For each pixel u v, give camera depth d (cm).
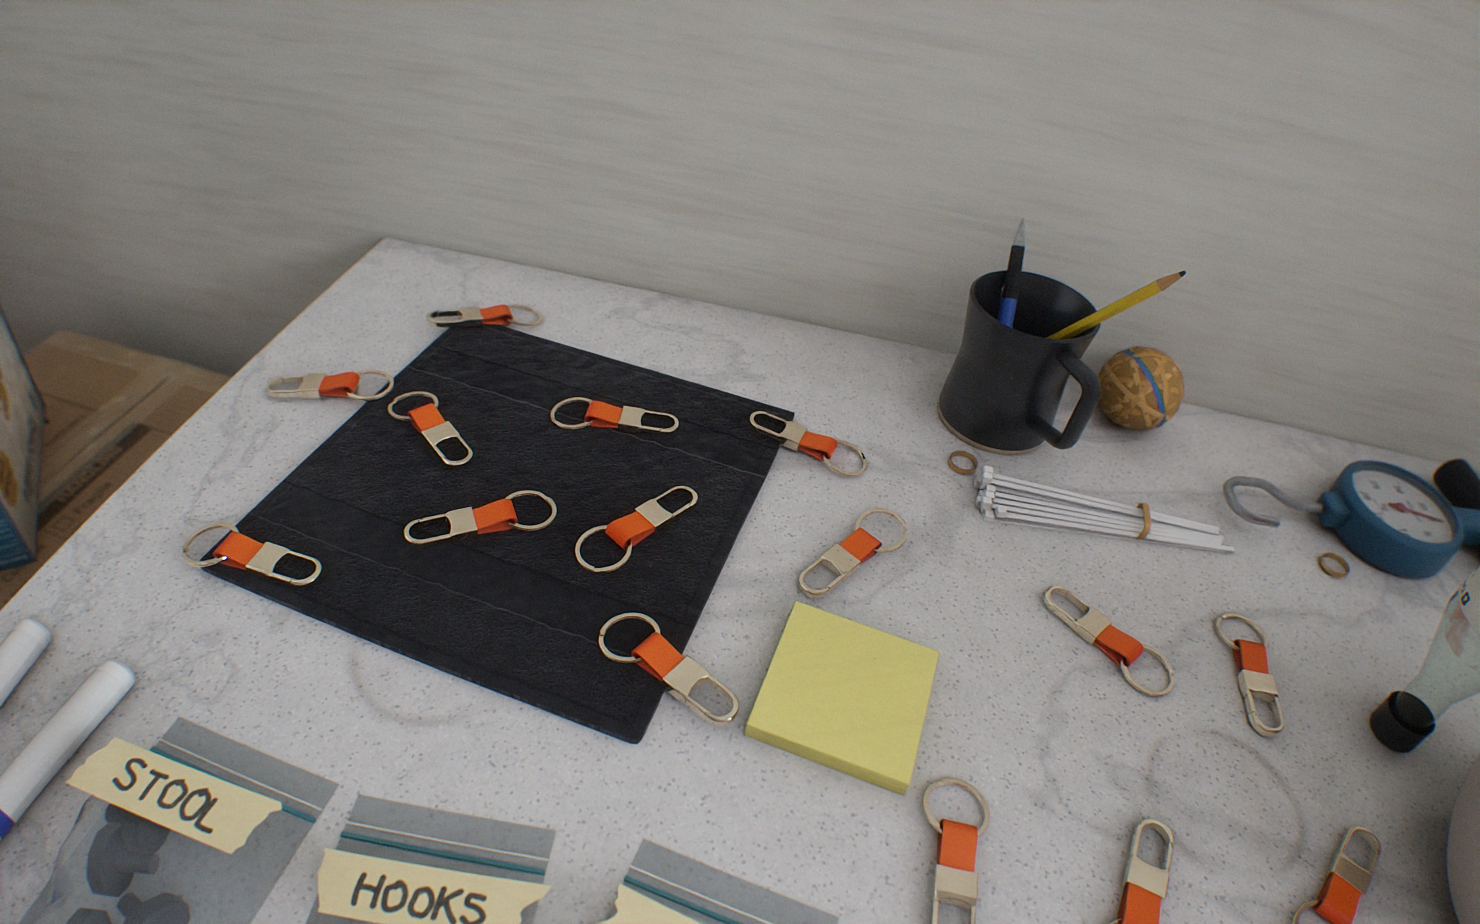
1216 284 57.5
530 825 35.0
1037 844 36.6
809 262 62.9
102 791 30.3
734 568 46.6
